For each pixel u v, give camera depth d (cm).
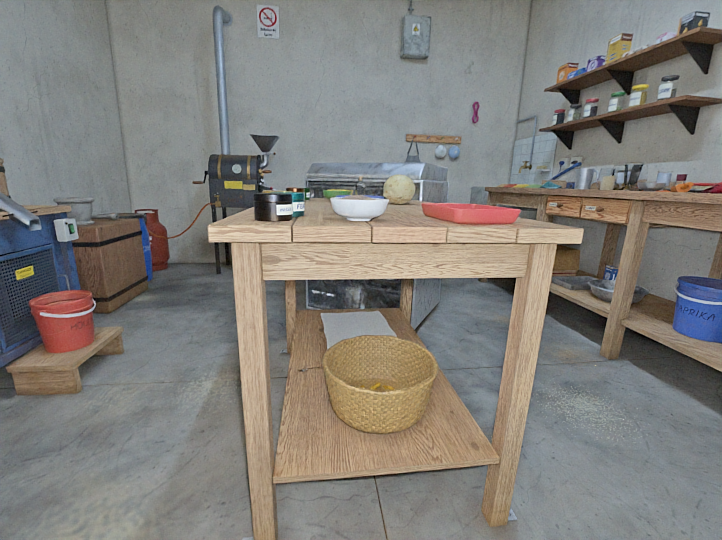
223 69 289.6
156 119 320.7
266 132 336.2
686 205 138.1
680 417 131.2
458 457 81.6
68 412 125.1
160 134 324.3
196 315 220.0
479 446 85.2
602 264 247.1
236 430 119.3
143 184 333.3
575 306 256.0
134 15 297.7
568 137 285.0
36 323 138.0
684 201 135.3
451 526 87.2
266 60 320.4
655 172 215.6
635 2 226.1
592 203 186.3
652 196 148.6
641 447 115.4
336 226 59.6
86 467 101.4
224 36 310.9
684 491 98.1
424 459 80.8
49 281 169.1
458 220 67.5
